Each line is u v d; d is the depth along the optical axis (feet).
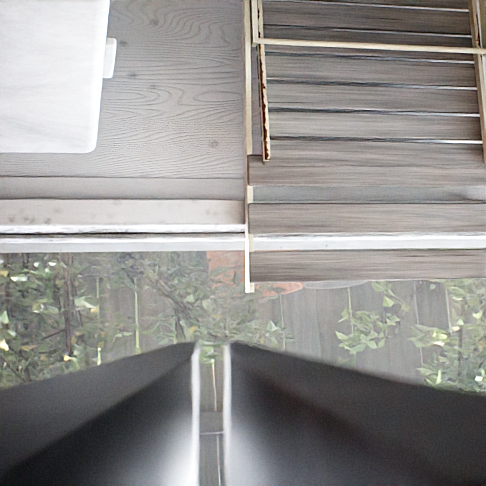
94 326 10.213
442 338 5.491
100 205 4.987
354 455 0.195
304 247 5.443
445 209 5.373
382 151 5.278
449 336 5.505
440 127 5.399
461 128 5.431
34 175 5.047
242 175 5.336
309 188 5.386
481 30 5.544
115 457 0.226
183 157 5.281
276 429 0.265
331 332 13.433
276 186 5.340
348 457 0.200
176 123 5.328
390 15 5.471
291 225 5.141
